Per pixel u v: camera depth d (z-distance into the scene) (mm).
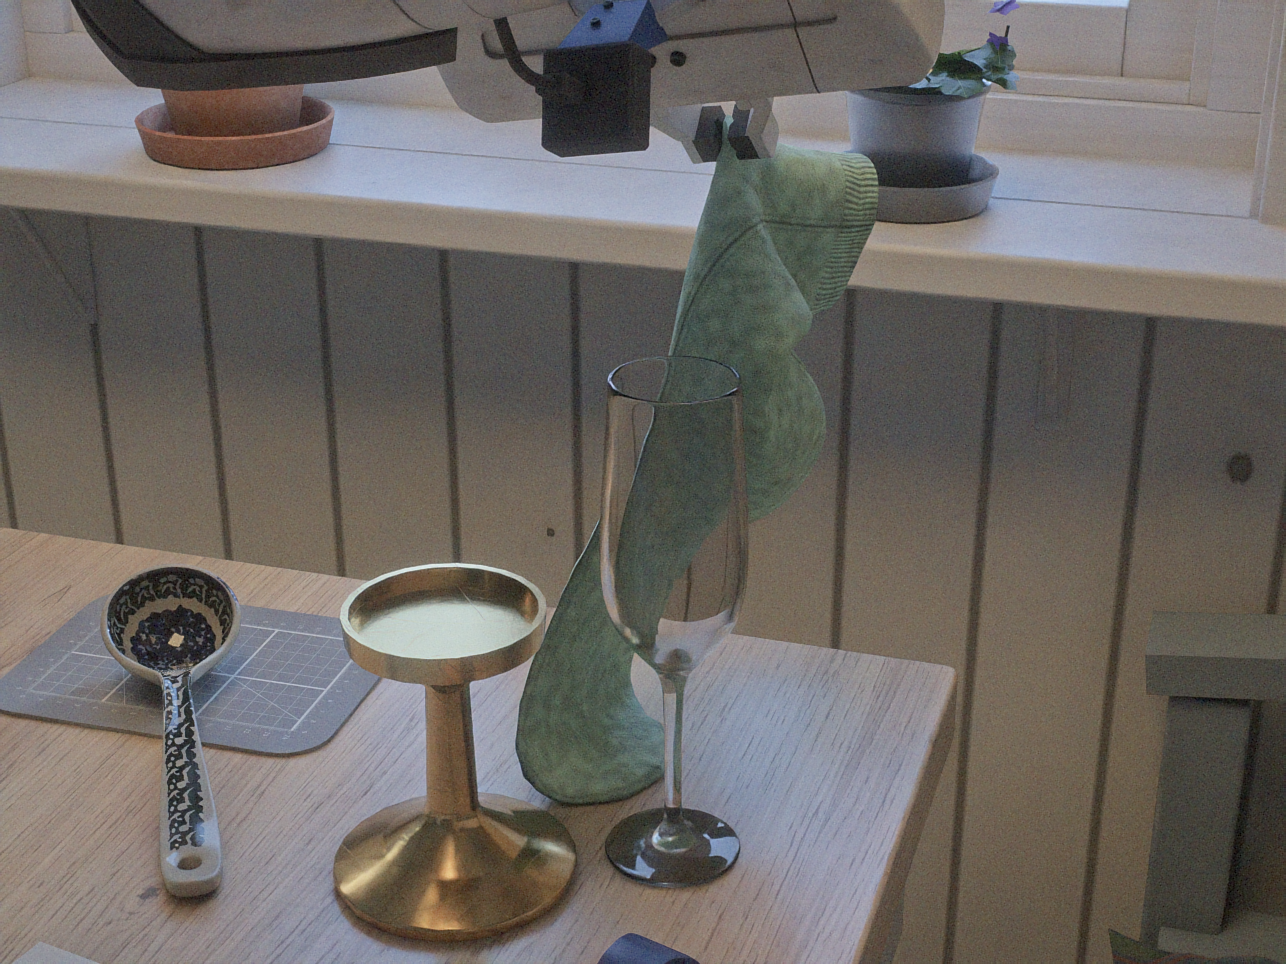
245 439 1484
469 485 1441
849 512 1357
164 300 1458
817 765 918
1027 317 1265
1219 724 1231
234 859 850
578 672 916
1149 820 1379
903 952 1485
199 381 1476
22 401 1534
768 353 811
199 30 598
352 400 1442
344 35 600
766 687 983
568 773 897
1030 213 1207
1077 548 1316
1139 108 1311
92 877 838
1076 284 1124
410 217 1235
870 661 1007
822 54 742
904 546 1354
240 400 1472
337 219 1251
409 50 619
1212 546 1287
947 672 997
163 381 1486
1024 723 1379
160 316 1464
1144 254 1131
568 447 1403
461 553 1466
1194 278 1103
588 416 1389
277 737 937
